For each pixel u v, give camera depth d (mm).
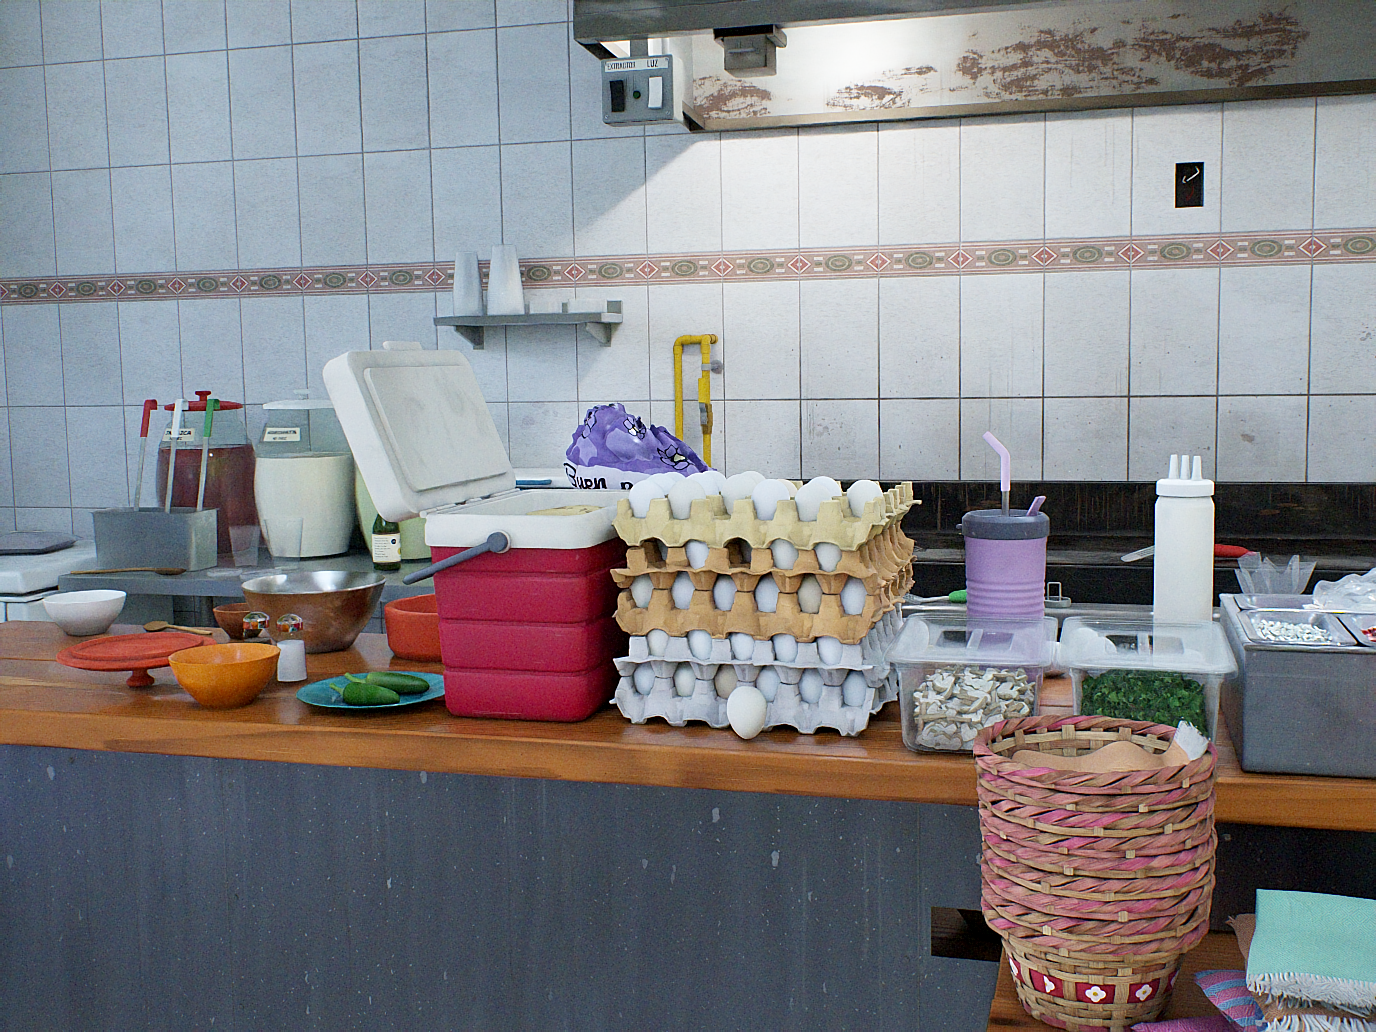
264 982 1747
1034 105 3481
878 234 3659
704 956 1594
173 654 1780
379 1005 1708
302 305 4102
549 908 1637
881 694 1627
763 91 3689
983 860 1293
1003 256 3583
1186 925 1205
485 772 1609
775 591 1615
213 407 3856
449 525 1647
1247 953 1200
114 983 1806
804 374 3745
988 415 3633
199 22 4094
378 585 2096
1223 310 3462
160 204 4187
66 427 4352
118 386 4288
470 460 1843
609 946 1623
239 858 1738
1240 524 3401
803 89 3662
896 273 3656
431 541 1656
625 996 1624
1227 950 1407
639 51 2944
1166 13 3420
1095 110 3492
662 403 3853
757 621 1608
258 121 4078
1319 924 1201
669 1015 1612
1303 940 1172
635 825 1599
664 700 1648
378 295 4037
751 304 3762
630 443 1986
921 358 3662
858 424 3721
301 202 4069
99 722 1736
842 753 1511
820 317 3718
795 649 1591
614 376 3880
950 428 3661
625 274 3843
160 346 4236
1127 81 3459
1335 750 1390
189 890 1763
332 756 1657
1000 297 3595
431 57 3922
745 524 1596
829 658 1580
